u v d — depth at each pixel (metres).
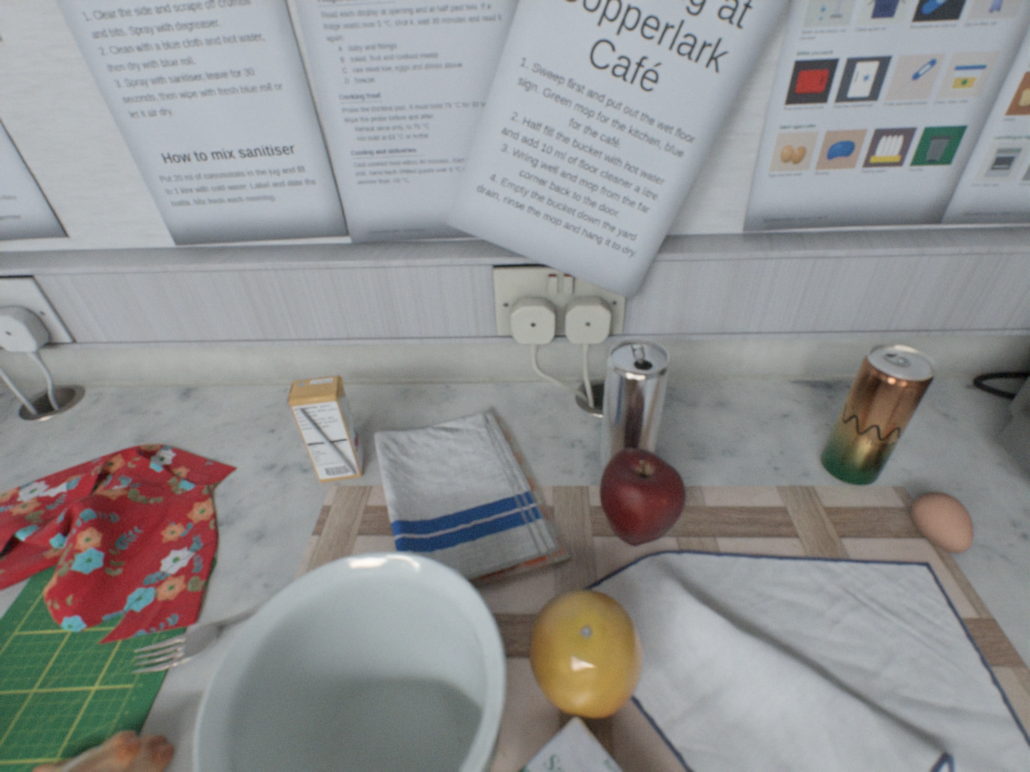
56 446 0.671
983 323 0.609
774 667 0.413
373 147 0.557
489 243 0.609
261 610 0.351
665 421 0.660
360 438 0.659
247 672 0.335
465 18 0.487
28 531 0.543
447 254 0.591
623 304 0.604
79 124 0.557
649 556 0.510
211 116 0.545
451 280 0.600
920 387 0.482
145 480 0.605
